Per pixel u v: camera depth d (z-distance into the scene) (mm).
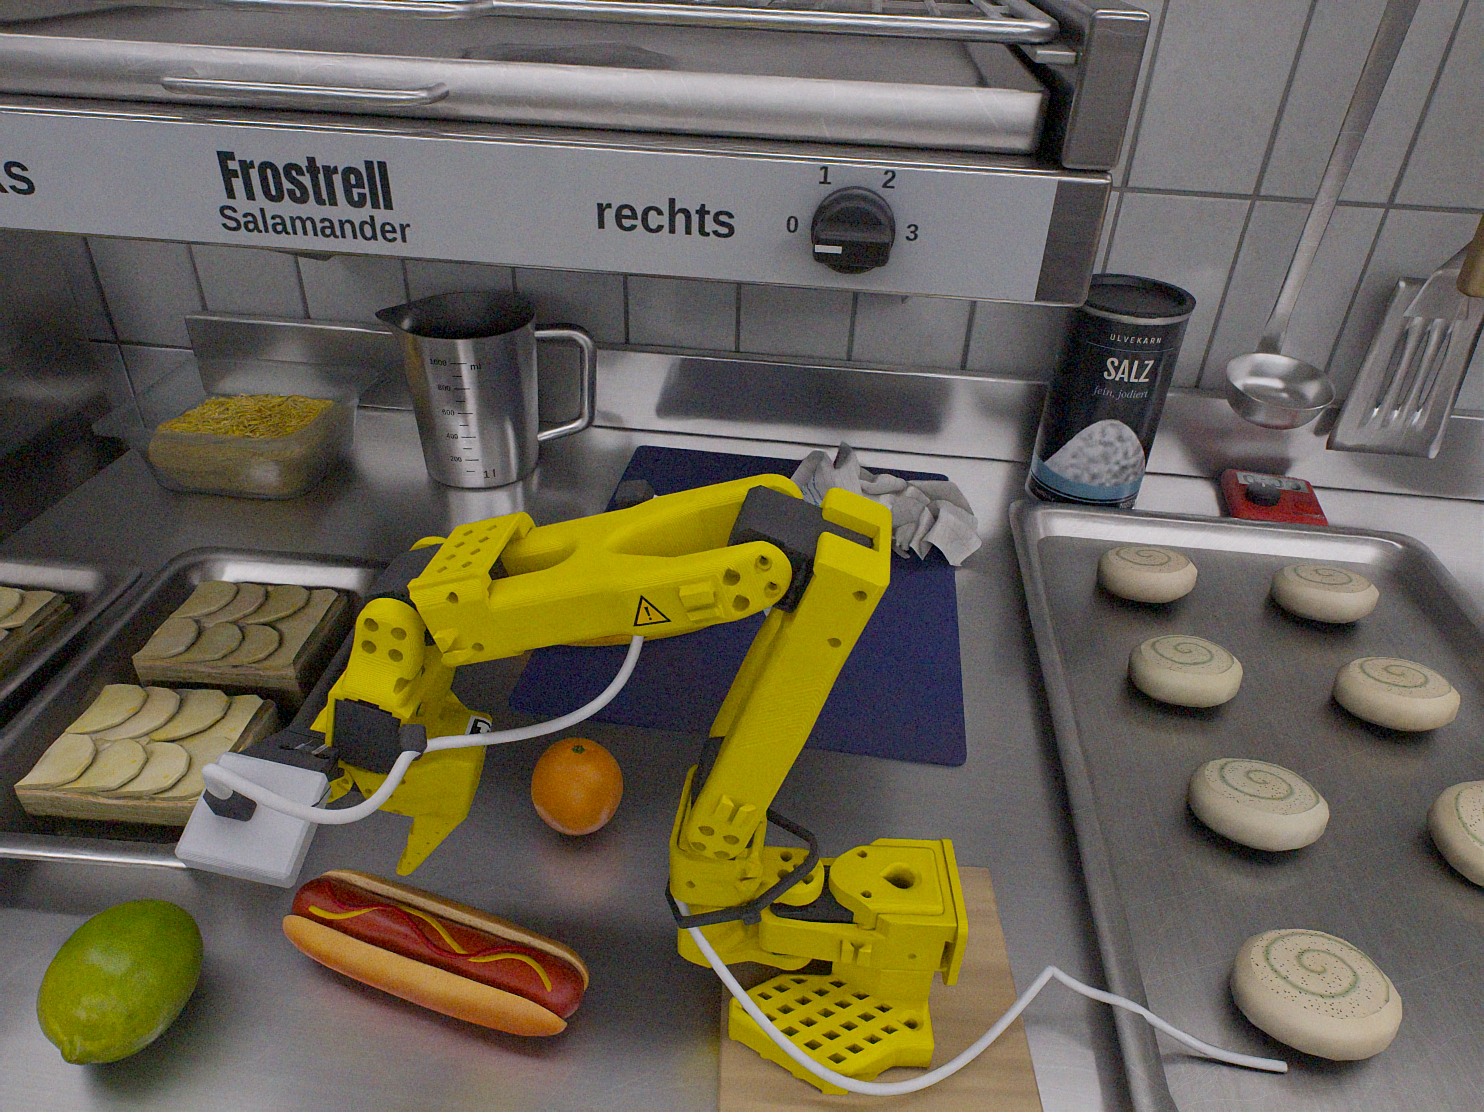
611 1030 449
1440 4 725
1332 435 862
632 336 936
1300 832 526
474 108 382
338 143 375
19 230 411
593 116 379
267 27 591
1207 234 828
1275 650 698
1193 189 811
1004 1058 435
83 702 573
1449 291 791
